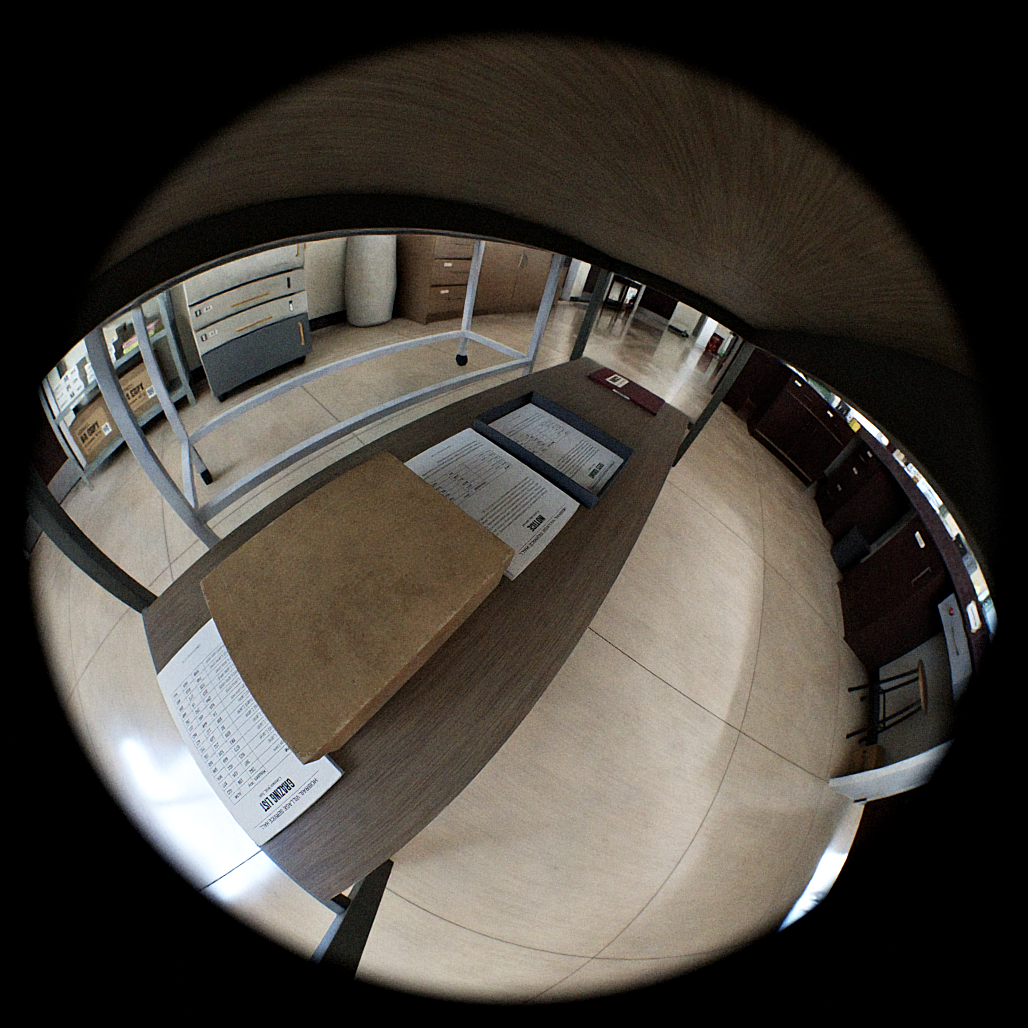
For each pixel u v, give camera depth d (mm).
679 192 85
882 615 564
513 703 317
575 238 555
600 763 457
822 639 763
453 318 1951
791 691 597
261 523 376
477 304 1956
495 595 407
